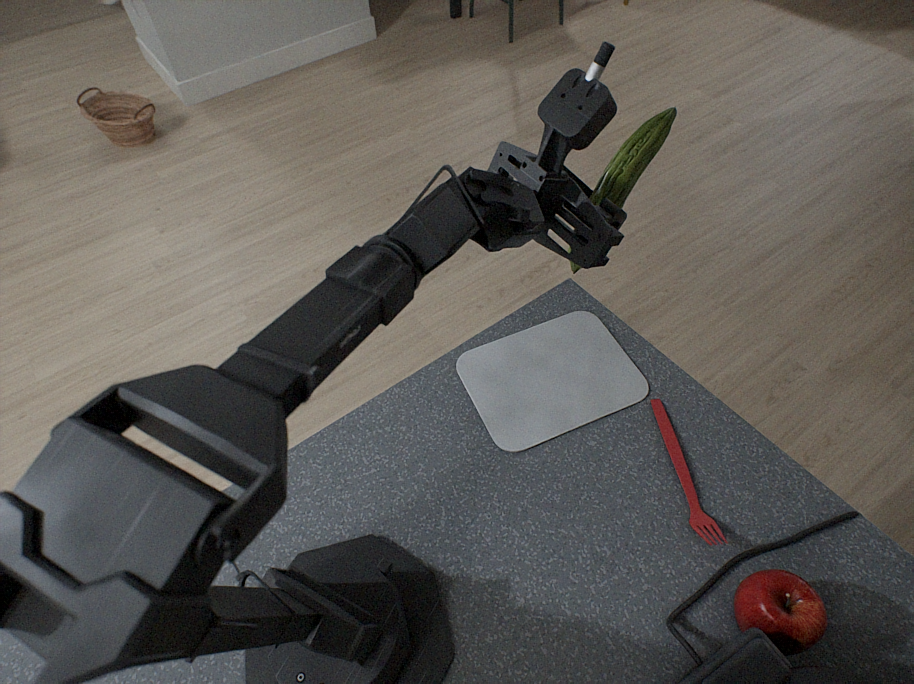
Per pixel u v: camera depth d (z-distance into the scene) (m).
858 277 2.126
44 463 0.256
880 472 1.668
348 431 0.767
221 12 2.859
